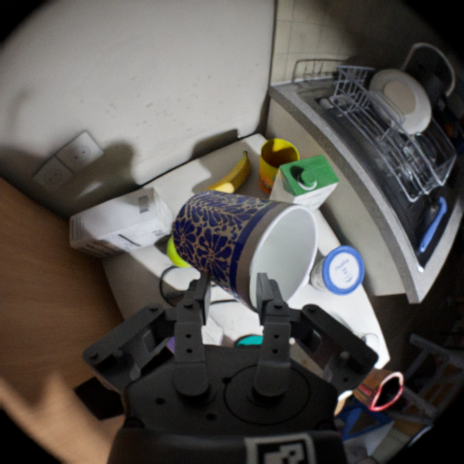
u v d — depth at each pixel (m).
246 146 0.561
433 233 0.285
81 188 0.426
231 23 0.228
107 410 0.151
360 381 0.056
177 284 0.457
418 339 0.765
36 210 0.316
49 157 0.287
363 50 0.333
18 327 0.142
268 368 0.059
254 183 0.524
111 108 0.298
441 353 0.469
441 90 0.292
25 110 0.163
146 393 0.052
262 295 0.120
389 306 1.034
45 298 0.247
